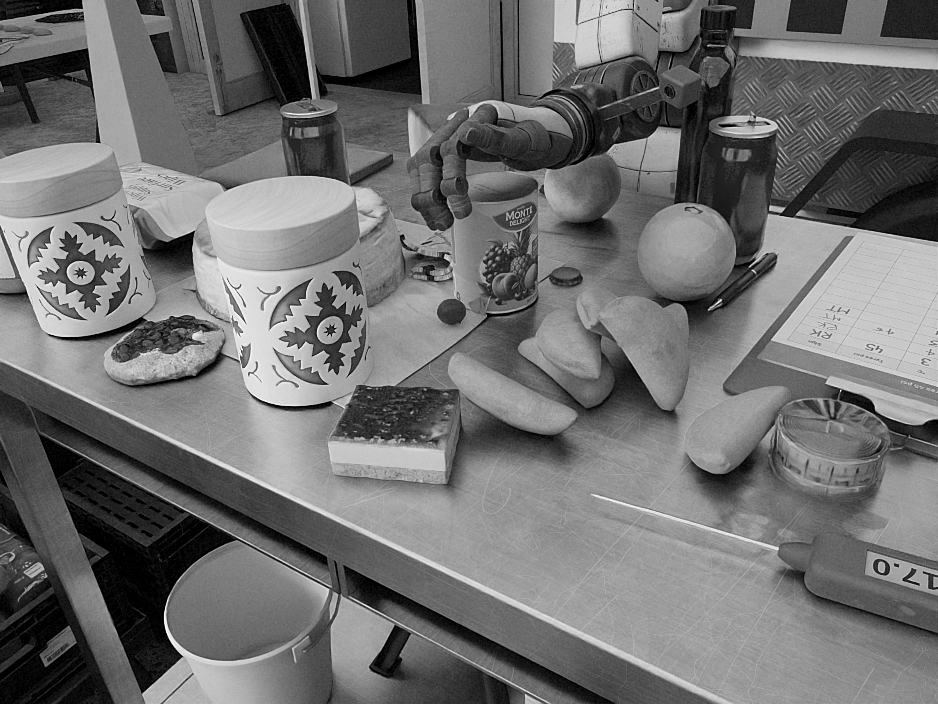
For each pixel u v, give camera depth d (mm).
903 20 1705
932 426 522
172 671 1187
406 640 1156
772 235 805
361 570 487
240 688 998
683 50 976
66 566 947
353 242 547
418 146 936
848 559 408
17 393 667
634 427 542
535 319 676
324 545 498
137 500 1722
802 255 762
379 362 625
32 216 625
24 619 1153
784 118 2052
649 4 717
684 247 638
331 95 5172
